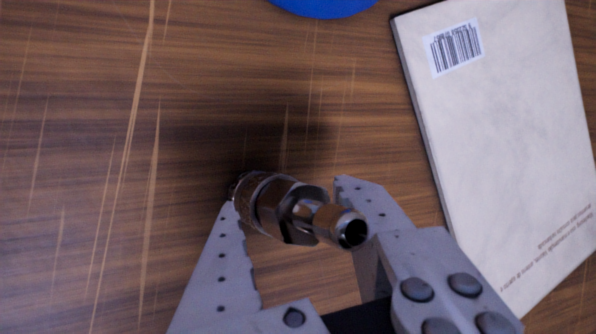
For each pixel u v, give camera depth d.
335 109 0.185
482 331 0.065
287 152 0.174
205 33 0.156
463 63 0.216
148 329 0.150
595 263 0.295
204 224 0.158
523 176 0.244
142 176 0.147
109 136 0.141
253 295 0.087
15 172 0.129
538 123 0.249
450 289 0.073
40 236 0.133
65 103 0.135
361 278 0.113
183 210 0.154
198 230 0.157
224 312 0.082
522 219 0.245
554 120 0.256
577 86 0.267
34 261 0.132
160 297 0.152
